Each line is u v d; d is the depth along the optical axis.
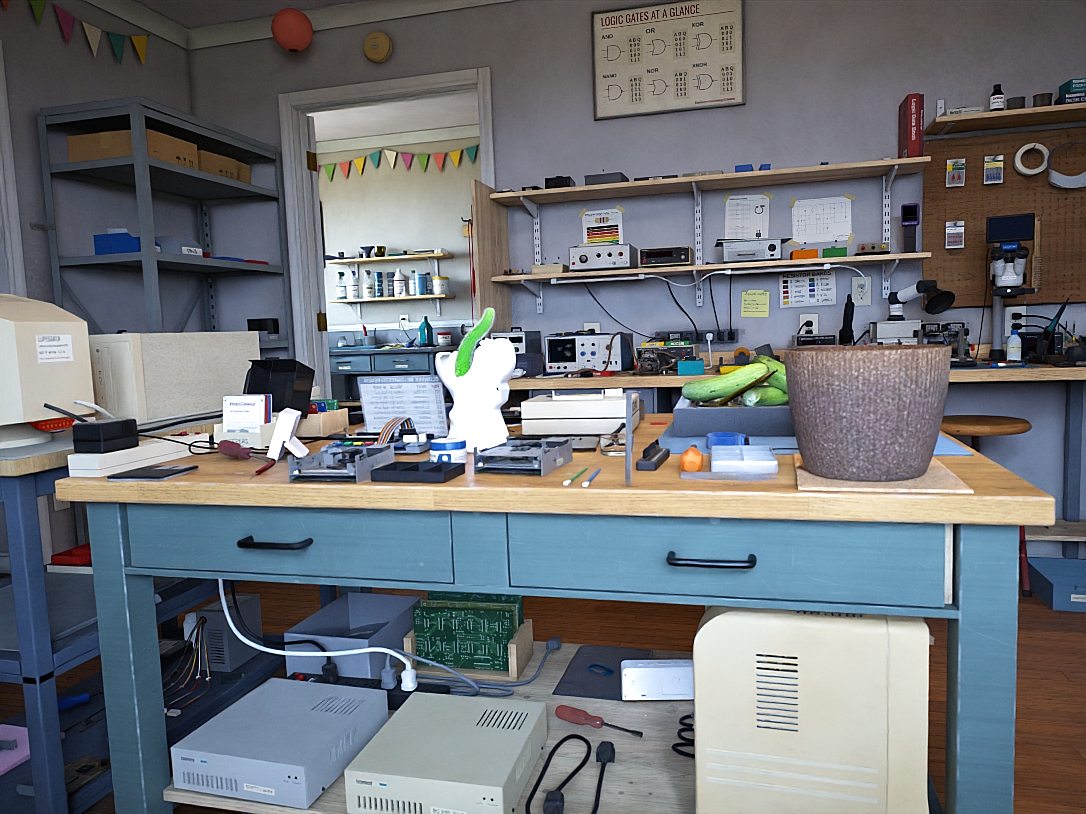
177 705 1.804
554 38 3.435
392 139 6.006
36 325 1.268
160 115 3.051
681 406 1.425
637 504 0.972
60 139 3.183
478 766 1.201
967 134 3.063
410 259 6.011
